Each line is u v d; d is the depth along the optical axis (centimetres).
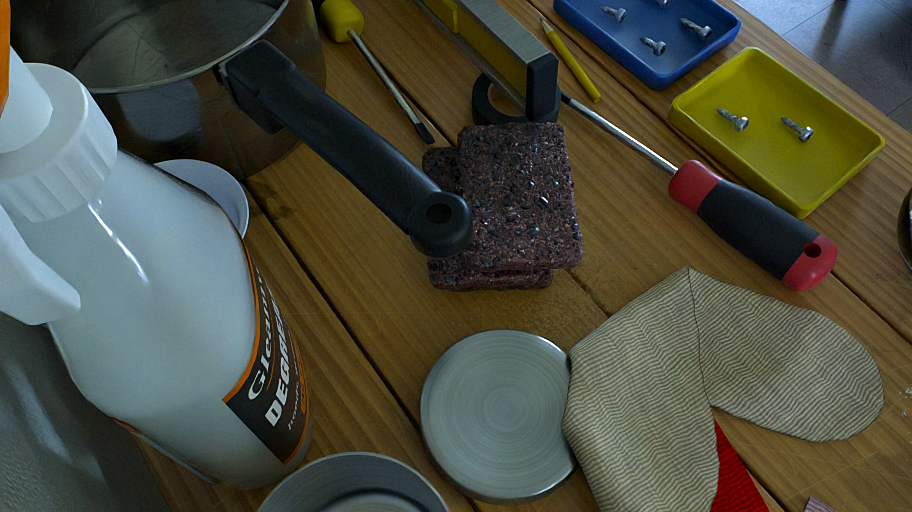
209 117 38.9
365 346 39.4
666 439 36.2
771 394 37.3
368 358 40.2
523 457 34.9
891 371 38.6
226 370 24.1
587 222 43.2
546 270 40.7
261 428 28.9
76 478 32.6
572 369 35.9
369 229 43.0
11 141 16.6
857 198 44.0
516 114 45.0
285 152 45.2
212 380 23.7
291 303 40.6
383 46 50.4
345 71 49.3
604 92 48.3
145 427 24.7
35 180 16.8
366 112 47.5
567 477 35.1
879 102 159.4
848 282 41.3
